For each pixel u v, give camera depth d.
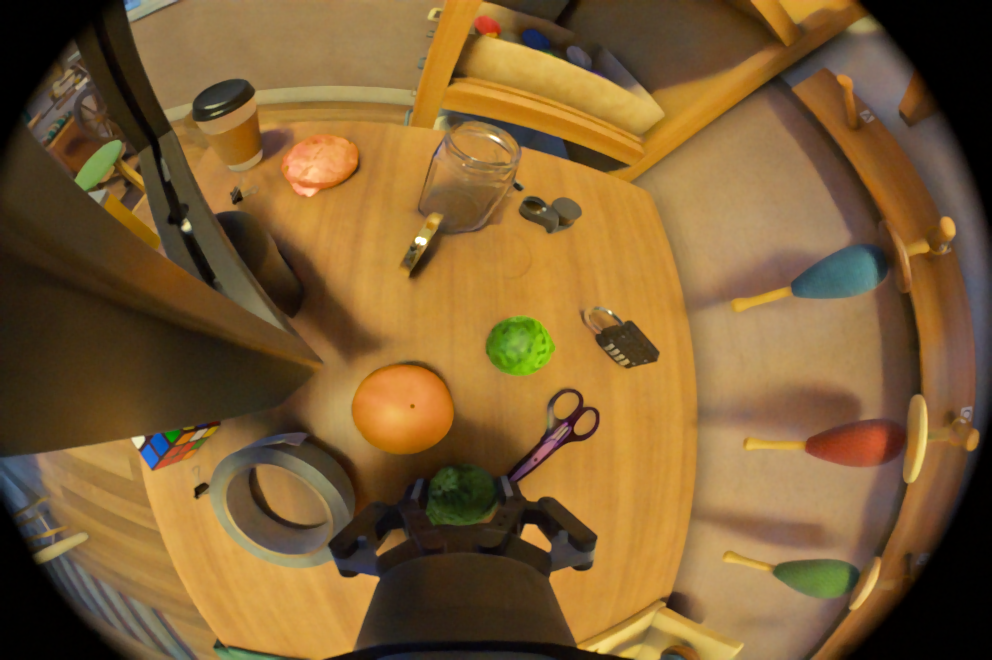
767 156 0.218
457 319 0.256
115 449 0.446
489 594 0.057
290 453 0.151
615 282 0.333
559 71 0.272
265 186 0.219
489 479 0.193
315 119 1.087
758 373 0.272
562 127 0.348
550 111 0.324
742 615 0.126
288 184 0.228
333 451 0.196
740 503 0.245
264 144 0.225
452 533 0.122
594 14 0.398
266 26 0.489
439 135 0.302
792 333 0.227
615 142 0.369
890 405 0.080
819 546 0.096
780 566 0.104
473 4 0.147
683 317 0.371
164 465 0.106
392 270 0.246
